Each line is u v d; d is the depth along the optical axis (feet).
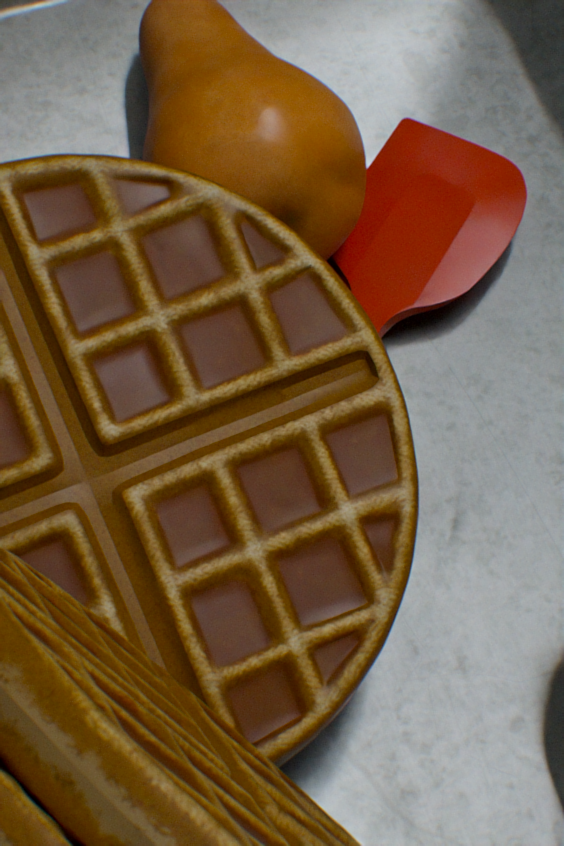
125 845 1.134
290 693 1.726
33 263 1.756
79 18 2.239
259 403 1.780
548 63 2.228
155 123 1.969
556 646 1.900
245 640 1.728
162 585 1.720
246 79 1.935
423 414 2.013
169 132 1.936
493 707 1.870
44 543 1.714
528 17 2.259
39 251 1.759
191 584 1.724
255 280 1.788
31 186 1.774
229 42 2.038
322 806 1.820
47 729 1.164
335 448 1.775
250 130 1.903
